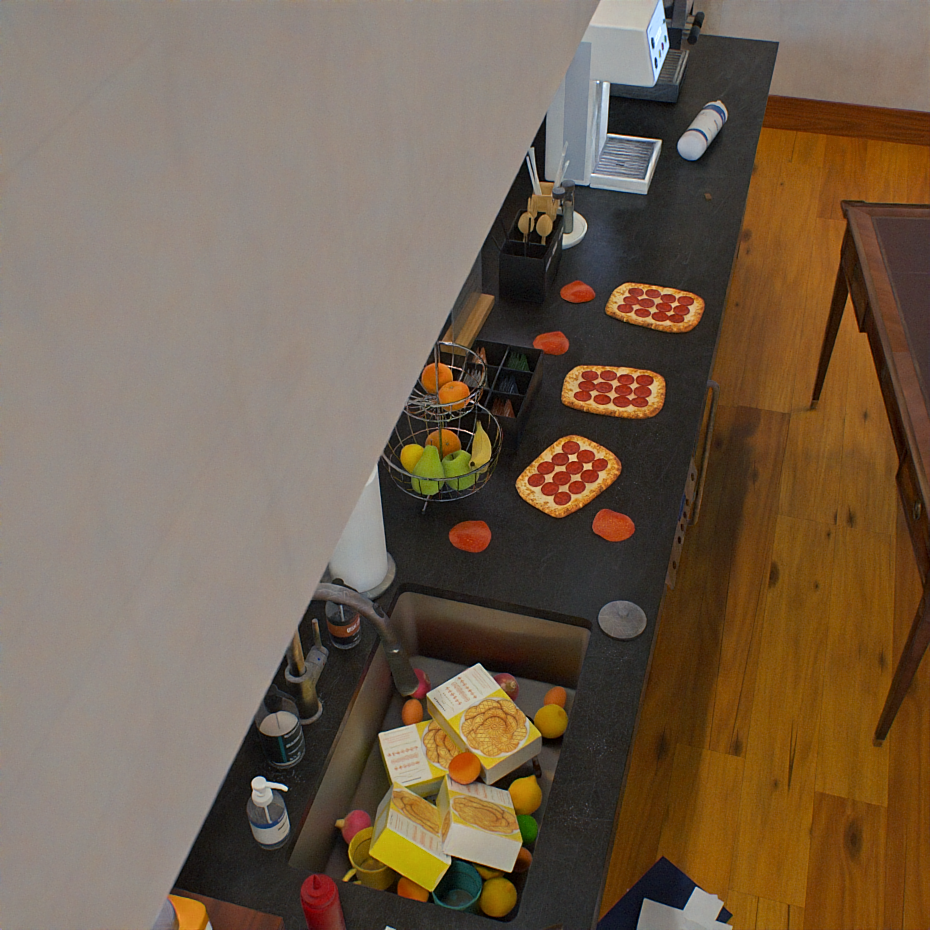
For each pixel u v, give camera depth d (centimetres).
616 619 223.7
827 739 306.1
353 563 223.1
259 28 15.2
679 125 361.9
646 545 238.5
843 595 340.4
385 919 183.5
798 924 271.1
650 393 270.3
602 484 249.4
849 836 286.5
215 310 15.4
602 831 193.6
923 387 289.0
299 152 17.1
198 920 150.3
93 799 14.5
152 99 12.9
